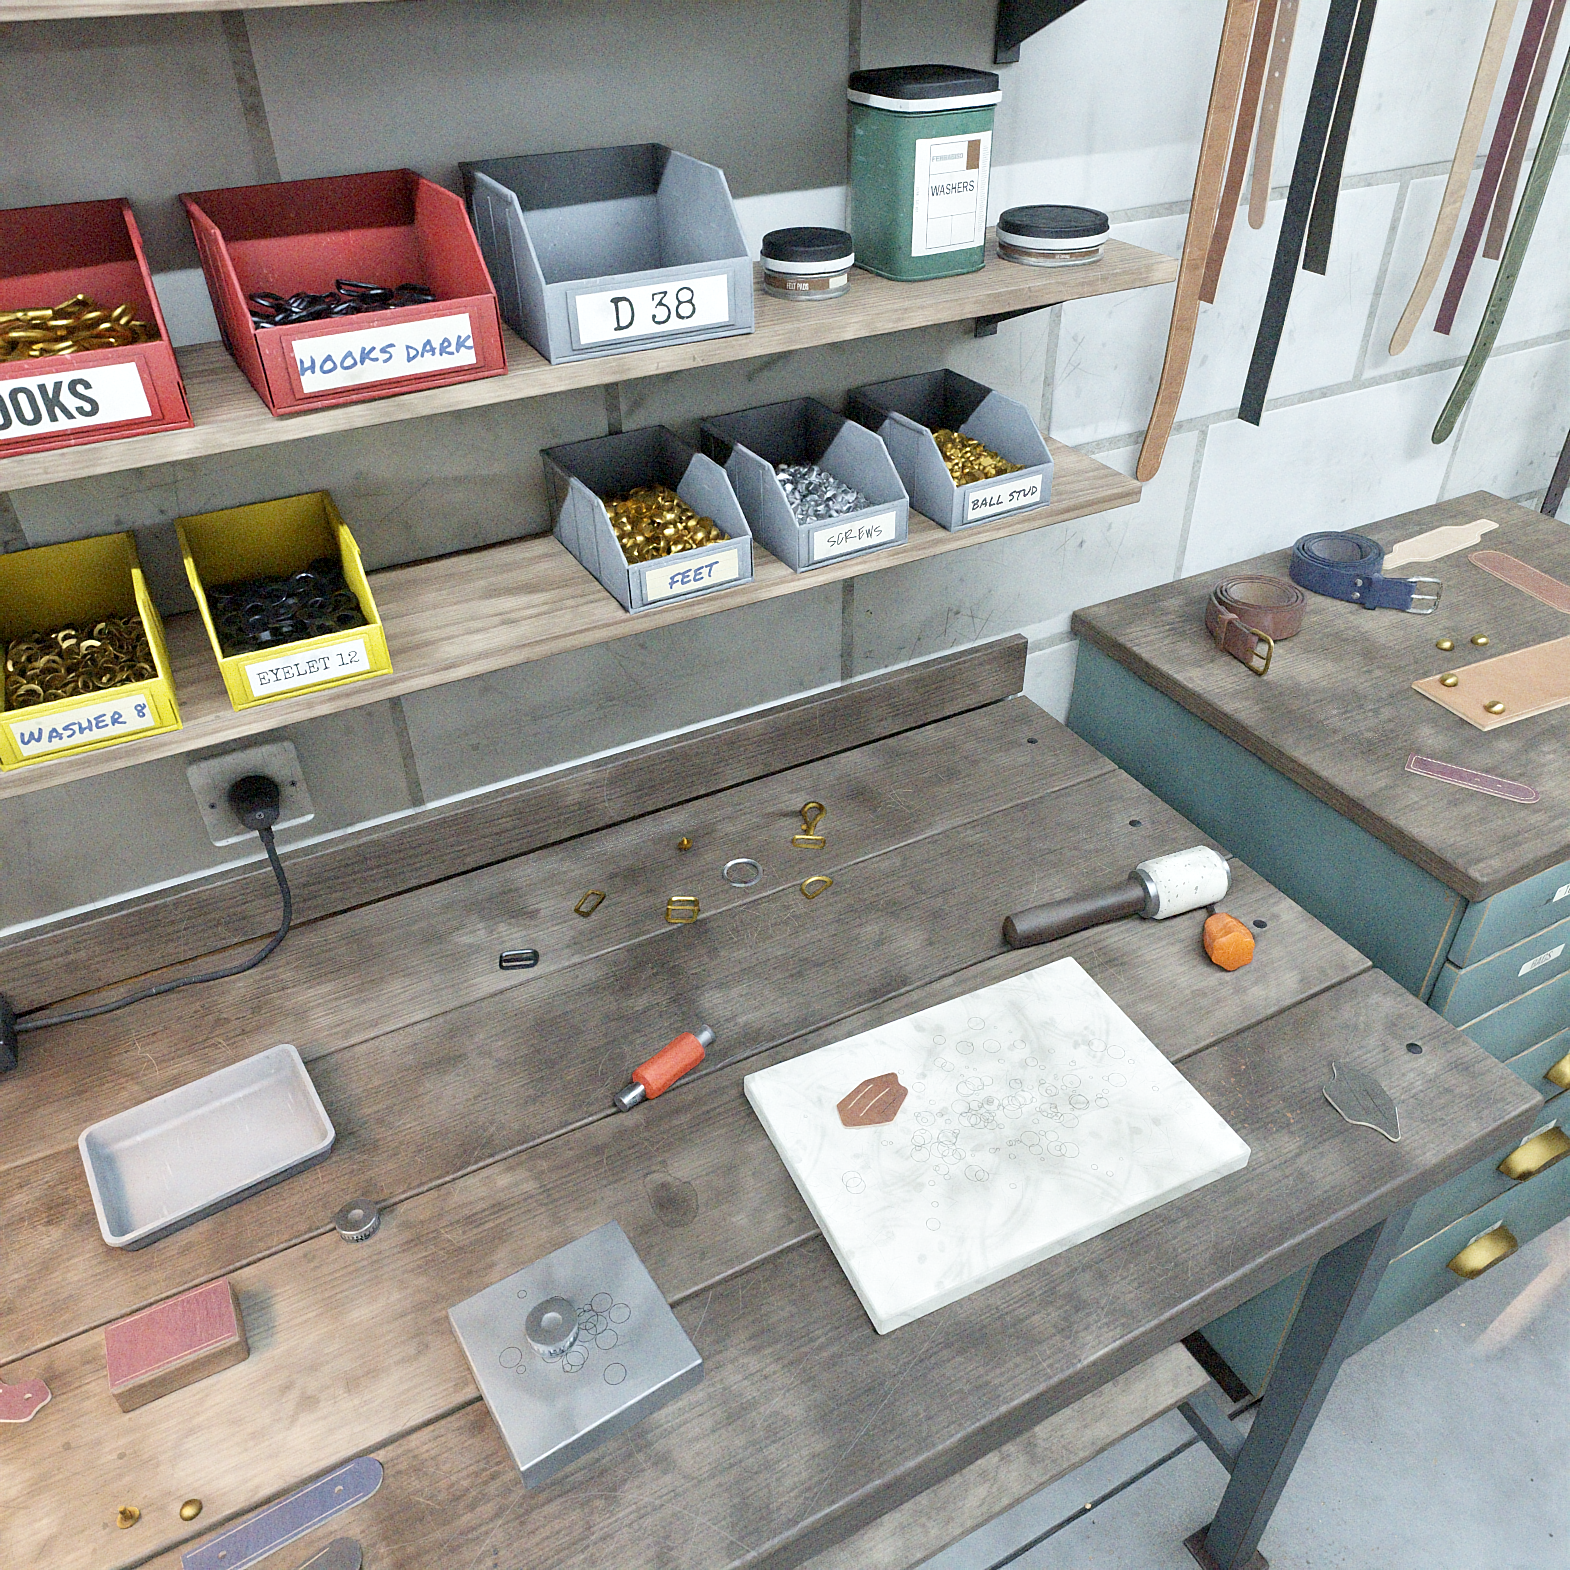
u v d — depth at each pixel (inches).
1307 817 46.97
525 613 36.79
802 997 40.89
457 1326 30.74
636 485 41.49
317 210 32.92
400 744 43.21
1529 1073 52.68
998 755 51.85
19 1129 37.00
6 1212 34.70
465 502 39.75
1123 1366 31.94
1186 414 52.72
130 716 31.19
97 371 26.99
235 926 42.84
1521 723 47.61
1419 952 44.08
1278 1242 33.41
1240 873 45.60
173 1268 33.23
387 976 41.93
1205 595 56.24
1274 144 43.12
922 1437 29.39
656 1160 35.80
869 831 47.88
